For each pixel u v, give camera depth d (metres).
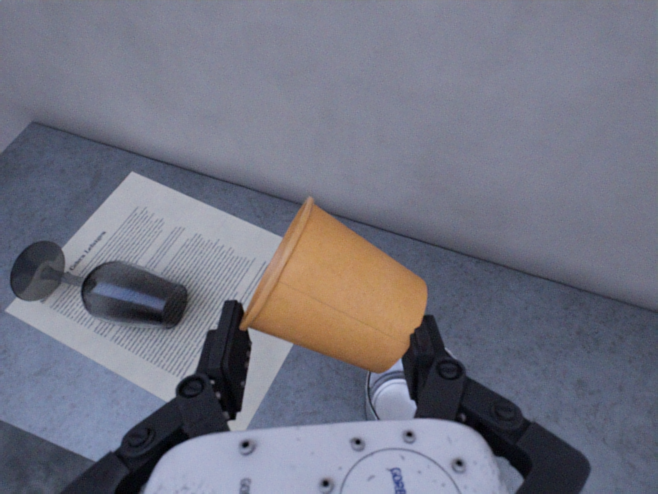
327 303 0.157
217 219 0.518
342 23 0.300
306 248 0.155
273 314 0.157
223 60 0.371
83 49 0.427
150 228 0.513
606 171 0.328
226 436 0.128
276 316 0.158
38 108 0.563
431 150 0.373
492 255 0.477
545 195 0.371
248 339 0.198
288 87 0.370
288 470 0.116
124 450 0.140
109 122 0.529
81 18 0.391
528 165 0.349
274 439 0.126
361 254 0.167
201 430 0.138
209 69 0.387
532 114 0.308
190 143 0.503
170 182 0.545
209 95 0.417
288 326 0.161
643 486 0.382
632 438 0.400
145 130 0.514
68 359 0.442
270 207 0.525
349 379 0.428
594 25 0.246
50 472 1.313
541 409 0.412
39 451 1.341
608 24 0.243
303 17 0.307
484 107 0.317
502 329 0.449
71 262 0.494
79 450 0.402
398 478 0.113
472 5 0.260
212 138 0.478
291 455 0.121
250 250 0.497
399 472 0.115
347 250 0.164
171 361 0.439
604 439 0.399
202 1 0.327
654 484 0.383
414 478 0.113
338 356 0.173
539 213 0.393
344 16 0.295
